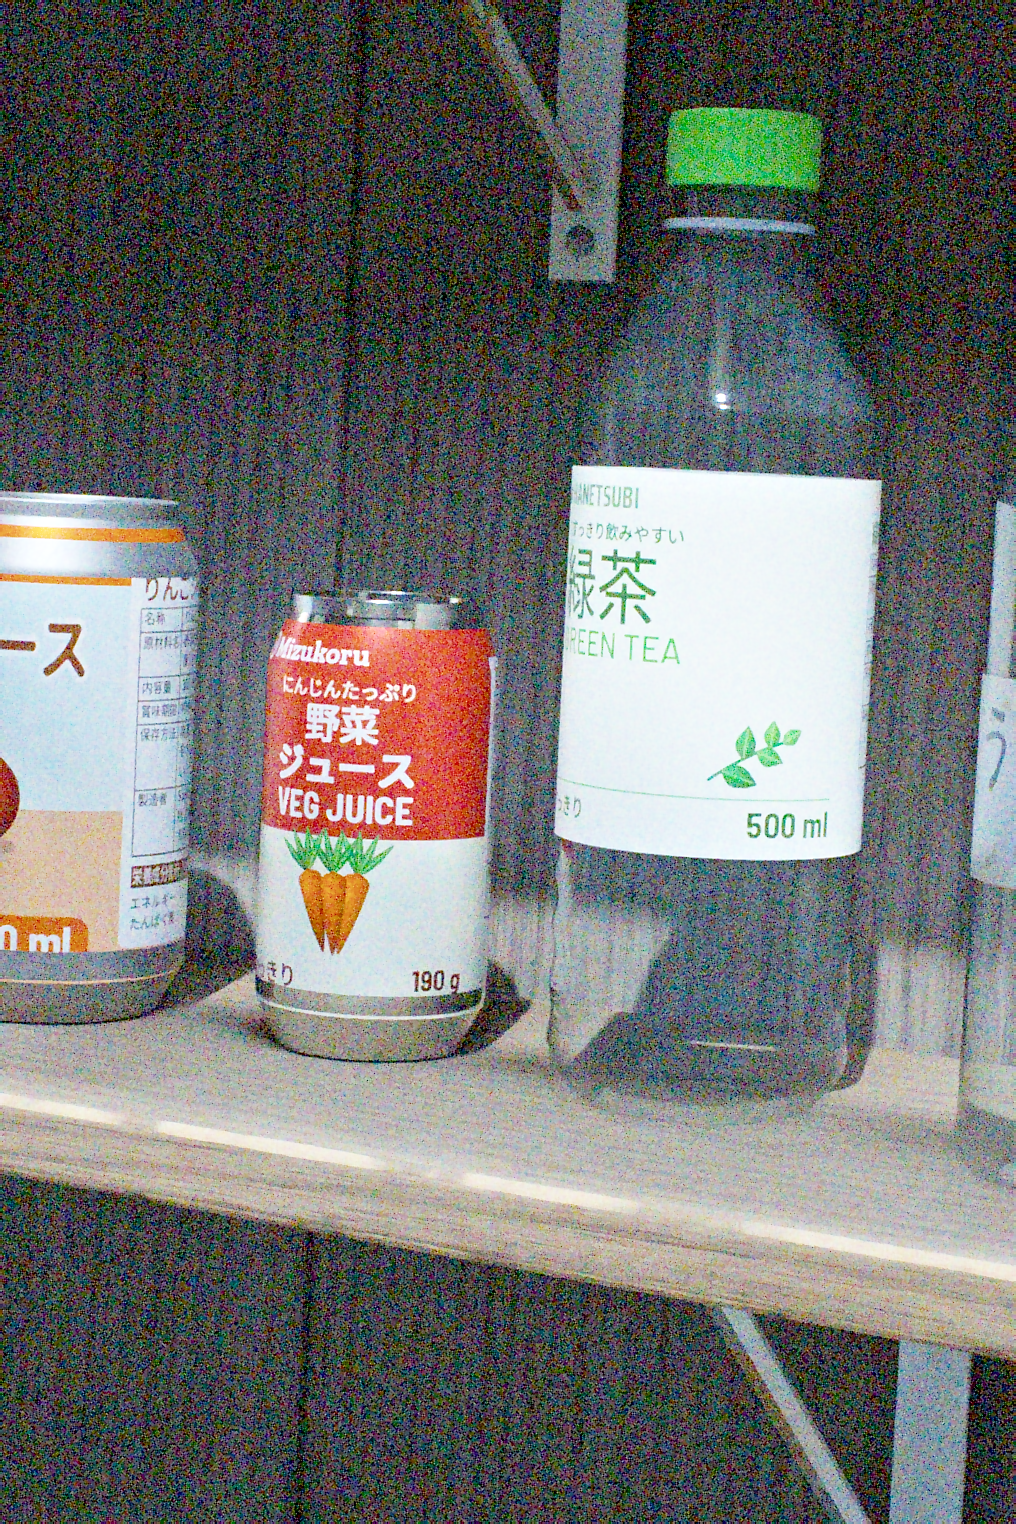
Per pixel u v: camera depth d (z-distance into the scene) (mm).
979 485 795
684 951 840
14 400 929
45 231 921
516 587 857
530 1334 868
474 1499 879
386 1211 659
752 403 822
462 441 862
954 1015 806
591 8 829
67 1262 937
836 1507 755
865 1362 822
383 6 866
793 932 825
